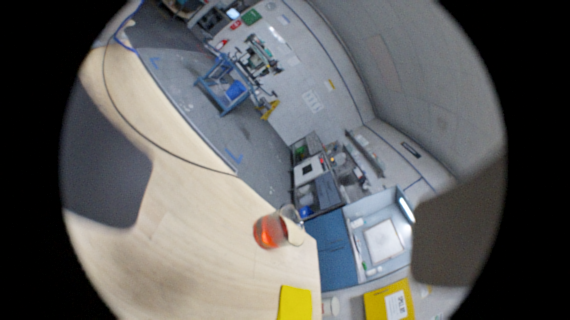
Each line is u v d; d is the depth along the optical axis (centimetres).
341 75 280.6
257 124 283.9
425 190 132.5
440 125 106.9
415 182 149.8
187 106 125.9
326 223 153.4
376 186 205.8
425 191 131.7
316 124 363.3
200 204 16.7
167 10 104.8
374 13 81.3
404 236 110.5
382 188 194.2
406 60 105.4
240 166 168.9
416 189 146.1
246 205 25.0
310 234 155.2
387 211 150.7
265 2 168.3
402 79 144.1
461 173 81.3
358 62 243.6
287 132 380.5
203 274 11.2
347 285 84.6
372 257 120.9
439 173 124.1
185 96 127.4
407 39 73.3
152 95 14.4
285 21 205.3
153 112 14.2
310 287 25.9
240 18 194.9
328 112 341.5
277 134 371.8
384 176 200.3
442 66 50.1
